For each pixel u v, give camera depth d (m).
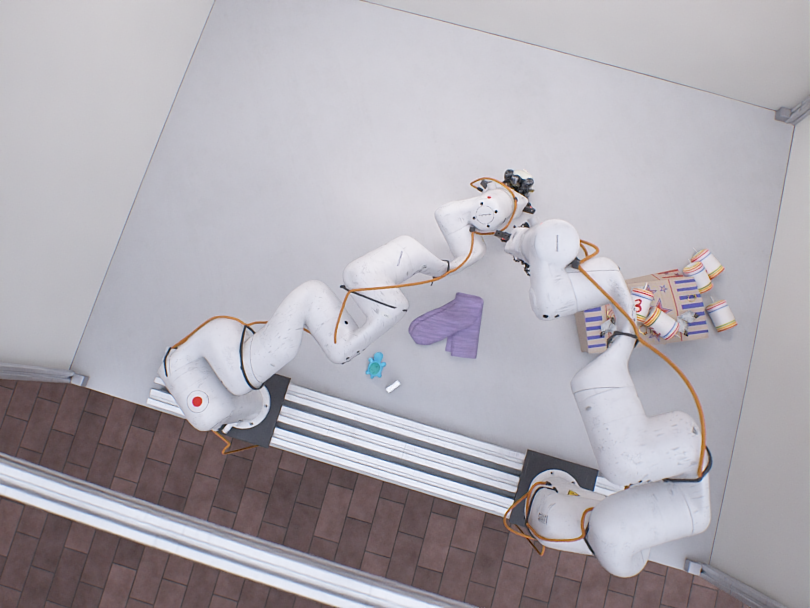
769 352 1.398
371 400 1.462
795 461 1.187
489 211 1.179
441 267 1.178
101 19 1.232
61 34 1.135
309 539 2.121
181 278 1.518
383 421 1.420
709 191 1.548
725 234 1.527
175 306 1.506
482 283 1.510
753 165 1.559
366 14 1.644
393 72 1.613
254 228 1.540
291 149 1.576
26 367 1.274
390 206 1.547
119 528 0.546
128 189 1.514
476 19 1.591
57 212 1.274
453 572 2.098
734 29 1.351
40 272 1.274
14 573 2.106
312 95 1.603
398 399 1.462
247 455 2.173
